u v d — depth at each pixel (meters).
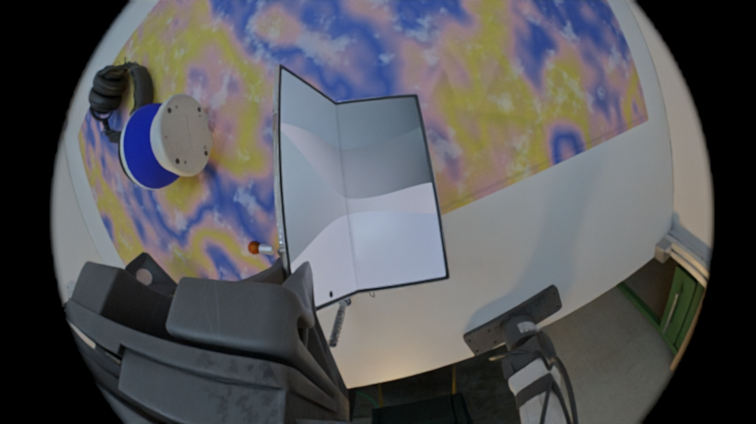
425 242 0.199
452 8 0.266
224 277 0.432
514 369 0.311
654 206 0.336
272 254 0.390
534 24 0.260
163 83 0.307
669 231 0.350
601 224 0.358
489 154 0.333
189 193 0.376
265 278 0.108
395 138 0.207
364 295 0.423
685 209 0.284
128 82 0.300
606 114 0.293
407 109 0.210
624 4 0.202
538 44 0.271
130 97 0.312
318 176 0.172
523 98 0.302
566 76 0.282
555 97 0.296
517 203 0.356
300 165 0.155
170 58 0.291
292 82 0.156
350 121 0.208
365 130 0.207
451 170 0.345
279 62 0.302
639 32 0.218
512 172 0.340
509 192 0.351
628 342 0.625
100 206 0.402
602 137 0.307
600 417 0.464
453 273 0.401
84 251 0.407
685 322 0.344
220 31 0.280
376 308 0.432
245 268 0.420
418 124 0.209
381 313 0.436
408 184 0.203
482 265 0.394
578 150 0.319
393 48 0.292
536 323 0.423
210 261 0.421
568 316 0.933
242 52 0.291
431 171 0.205
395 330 0.449
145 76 0.278
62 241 0.316
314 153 0.171
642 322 0.640
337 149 0.201
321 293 0.153
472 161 0.338
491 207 0.360
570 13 0.242
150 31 0.265
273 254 0.405
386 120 0.209
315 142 0.174
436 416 1.005
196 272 0.435
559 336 0.876
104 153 0.353
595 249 0.375
